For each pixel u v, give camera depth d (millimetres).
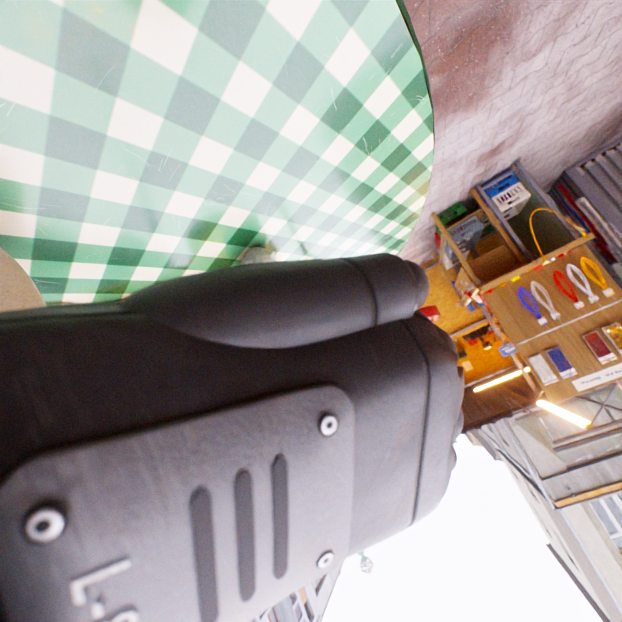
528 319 2432
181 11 96
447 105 1636
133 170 138
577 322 2308
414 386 51
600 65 1879
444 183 2417
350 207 243
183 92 118
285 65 124
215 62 113
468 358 5849
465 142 2023
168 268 215
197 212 178
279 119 145
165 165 142
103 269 188
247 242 227
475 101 1700
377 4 118
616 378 2192
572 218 2648
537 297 2362
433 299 4118
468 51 1380
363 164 201
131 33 96
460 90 1577
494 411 3761
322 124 158
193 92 119
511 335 2468
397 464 53
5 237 141
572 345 2307
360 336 51
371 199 245
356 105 157
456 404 61
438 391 56
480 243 3951
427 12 1144
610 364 2211
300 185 194
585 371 2264
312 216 232
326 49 125
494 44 1404
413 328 57
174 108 121
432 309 1324
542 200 2583
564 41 1570
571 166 3224
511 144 2300
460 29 1265
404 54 142
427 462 59
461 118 1782
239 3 100
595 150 3127
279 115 143
